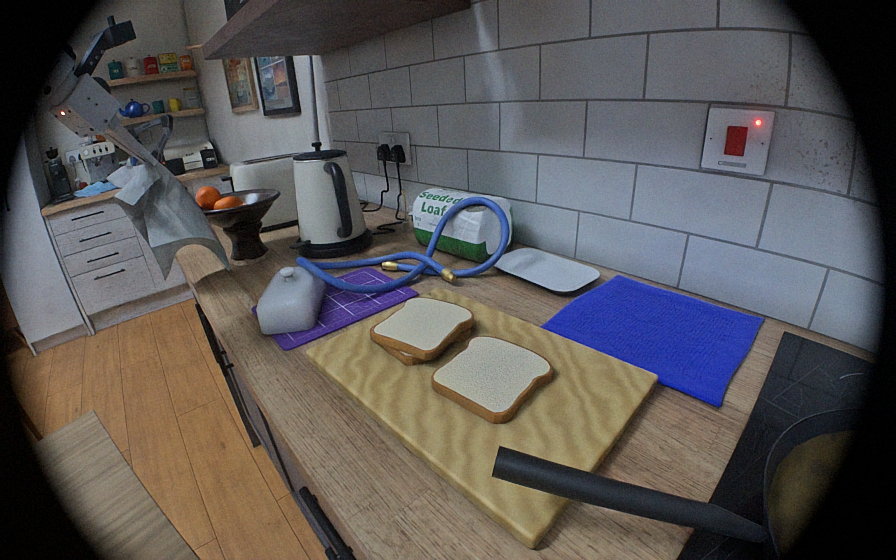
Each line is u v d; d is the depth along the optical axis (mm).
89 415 519
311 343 551
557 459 329
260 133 1991
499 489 307
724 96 486
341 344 512
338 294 681
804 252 469
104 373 1970
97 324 2411
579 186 710
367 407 408
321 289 656
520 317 581
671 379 426
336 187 759
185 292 2769
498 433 361
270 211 1057
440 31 834
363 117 1179
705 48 482
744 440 336
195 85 2815
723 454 332
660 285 646
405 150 1059
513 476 252
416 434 366
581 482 242
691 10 475
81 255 2199
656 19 515
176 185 657
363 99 1148
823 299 464
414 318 512
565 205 746
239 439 1539
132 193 591
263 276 785
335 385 464
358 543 287
